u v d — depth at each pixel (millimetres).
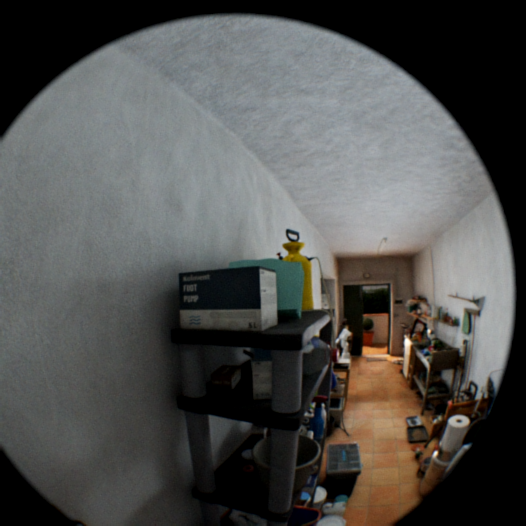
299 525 886
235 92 871
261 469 750
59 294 476
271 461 638
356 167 1570
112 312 619
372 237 3922
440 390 2767
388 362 5757
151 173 745
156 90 715
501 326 1369
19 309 380
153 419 709
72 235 510
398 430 2556
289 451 612
